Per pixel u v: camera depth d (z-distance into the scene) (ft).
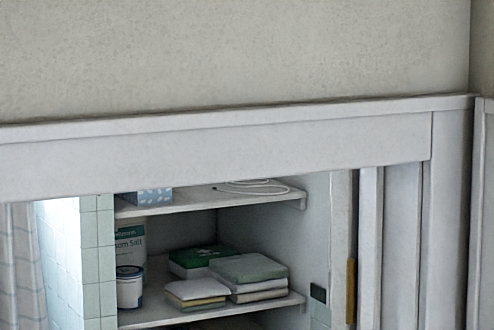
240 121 3.706
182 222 13.619
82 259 10.409
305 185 11.607
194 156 3.668
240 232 13.181
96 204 10.388
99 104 3.556
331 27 3.899
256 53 3.782
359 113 3.916
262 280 11.590
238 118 3.701
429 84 4.134
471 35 4.171
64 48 3.471
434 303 4.238
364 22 3.958
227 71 3.744
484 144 4.048
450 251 4.231
